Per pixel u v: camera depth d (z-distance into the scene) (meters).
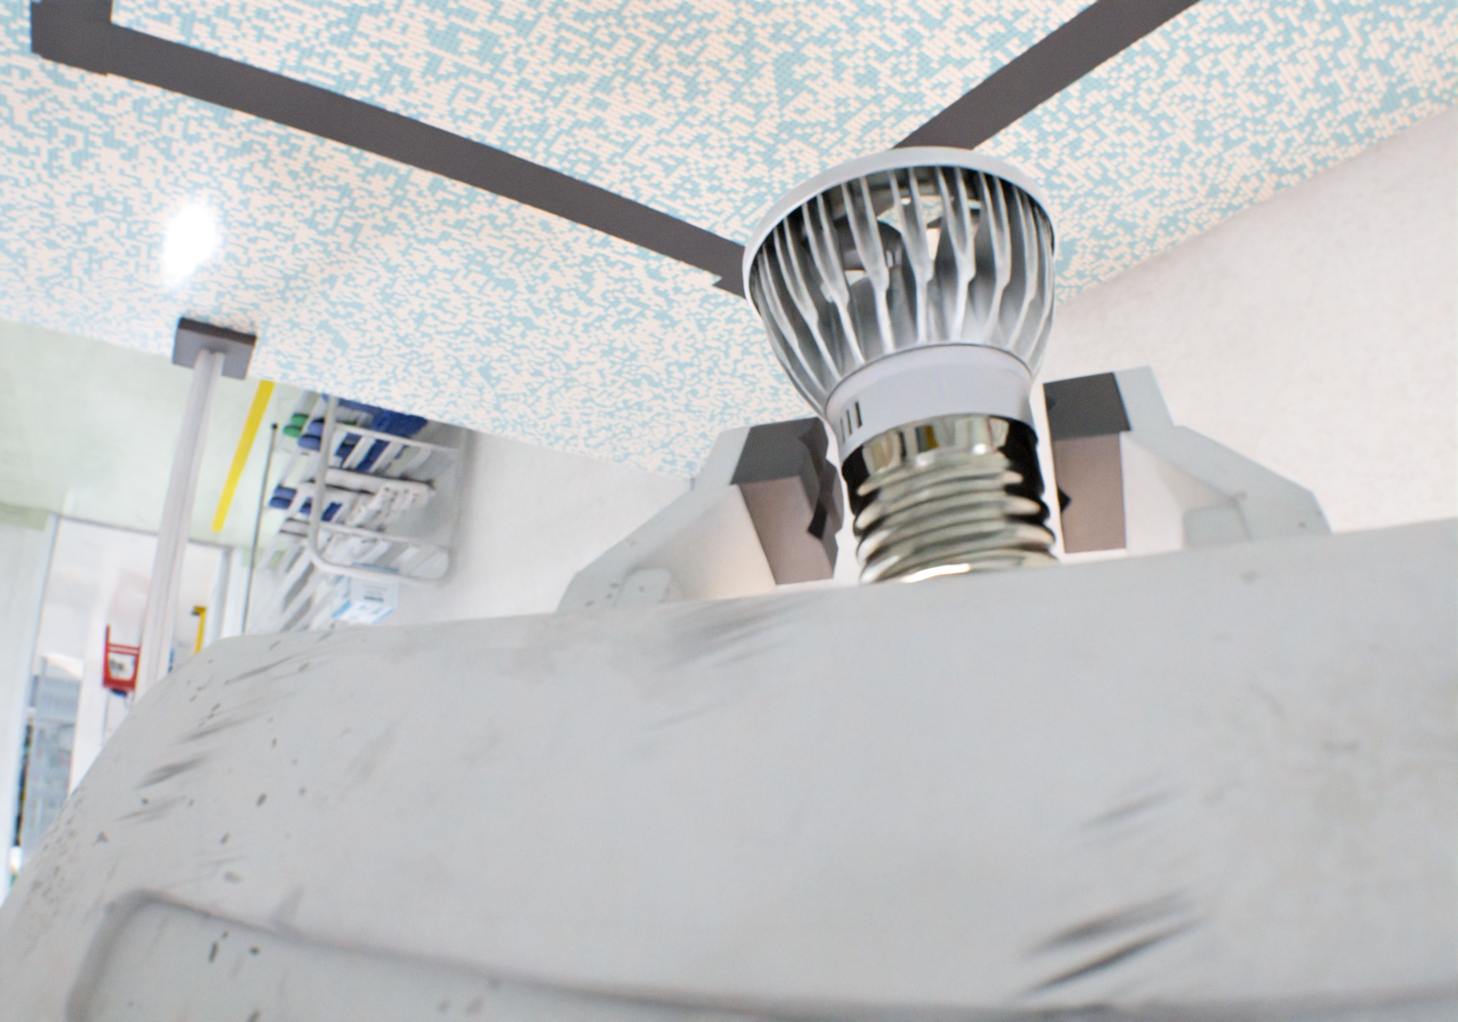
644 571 0.098
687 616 0.078
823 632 0.070
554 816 0.063
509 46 0.358
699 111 0.404
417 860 0.064
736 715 0.066
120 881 0.071
